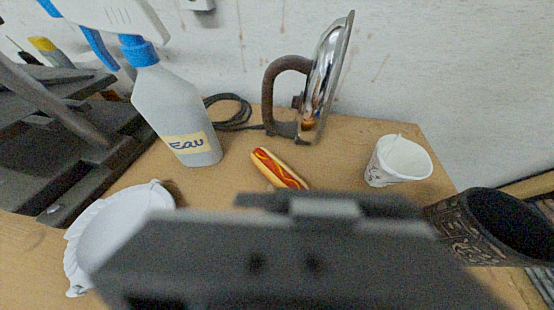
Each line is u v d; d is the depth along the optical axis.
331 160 0.334
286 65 0.250
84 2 0.132
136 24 0.147
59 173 0.261
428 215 0.200
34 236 0.244
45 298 0.197
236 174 0.313
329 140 0.372
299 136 0.342
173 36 0.399
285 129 0.366
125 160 0.316
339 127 0.402
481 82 0.325
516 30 0.260
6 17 0.472
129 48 0.159
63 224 0.241
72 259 0.205
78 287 0.184
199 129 0.247
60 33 0.471
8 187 0.245
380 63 0.341
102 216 0.248
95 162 0.277
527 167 0.457
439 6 0.259
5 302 0.195
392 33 0.298
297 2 0.295
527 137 0.391
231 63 0.420
